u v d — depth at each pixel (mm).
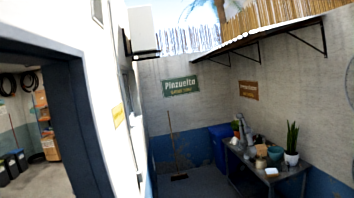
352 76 929
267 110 2123
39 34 369
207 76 3118
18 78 4275
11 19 265
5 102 3638
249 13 2198
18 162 3366
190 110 3137
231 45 1411
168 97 3055
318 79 1263
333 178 1127
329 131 1190
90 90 698
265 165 1553
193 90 3104
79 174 694
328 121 1197
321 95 1251
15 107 4028
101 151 701
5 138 3419
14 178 3061
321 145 1283
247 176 2414
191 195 2468
